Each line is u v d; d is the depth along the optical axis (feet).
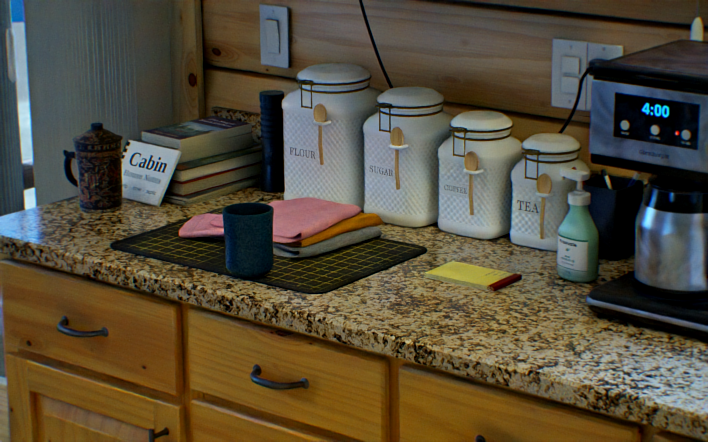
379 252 9.733
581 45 9.930
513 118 10.432
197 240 9.996
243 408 9.488
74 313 10.081
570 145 9.664
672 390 7.769
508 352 8.241
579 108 10.025
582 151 10.130
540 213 9.631
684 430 7.562
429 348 8.347
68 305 10.099
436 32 10.587
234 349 9.333
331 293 9.094
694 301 8.458
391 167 10.171
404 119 10.106
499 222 9.962
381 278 9.320
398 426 8.821
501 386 8.364
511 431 8.293
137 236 10.086
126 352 9.874
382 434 8.812
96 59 11.808
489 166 9.835
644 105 8.242
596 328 8.540
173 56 11.876
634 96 8.268
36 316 10.298
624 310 8.555
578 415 8.043
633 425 7.907
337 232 9.862
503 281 9.160
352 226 9.947
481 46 10.396
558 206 9.647
